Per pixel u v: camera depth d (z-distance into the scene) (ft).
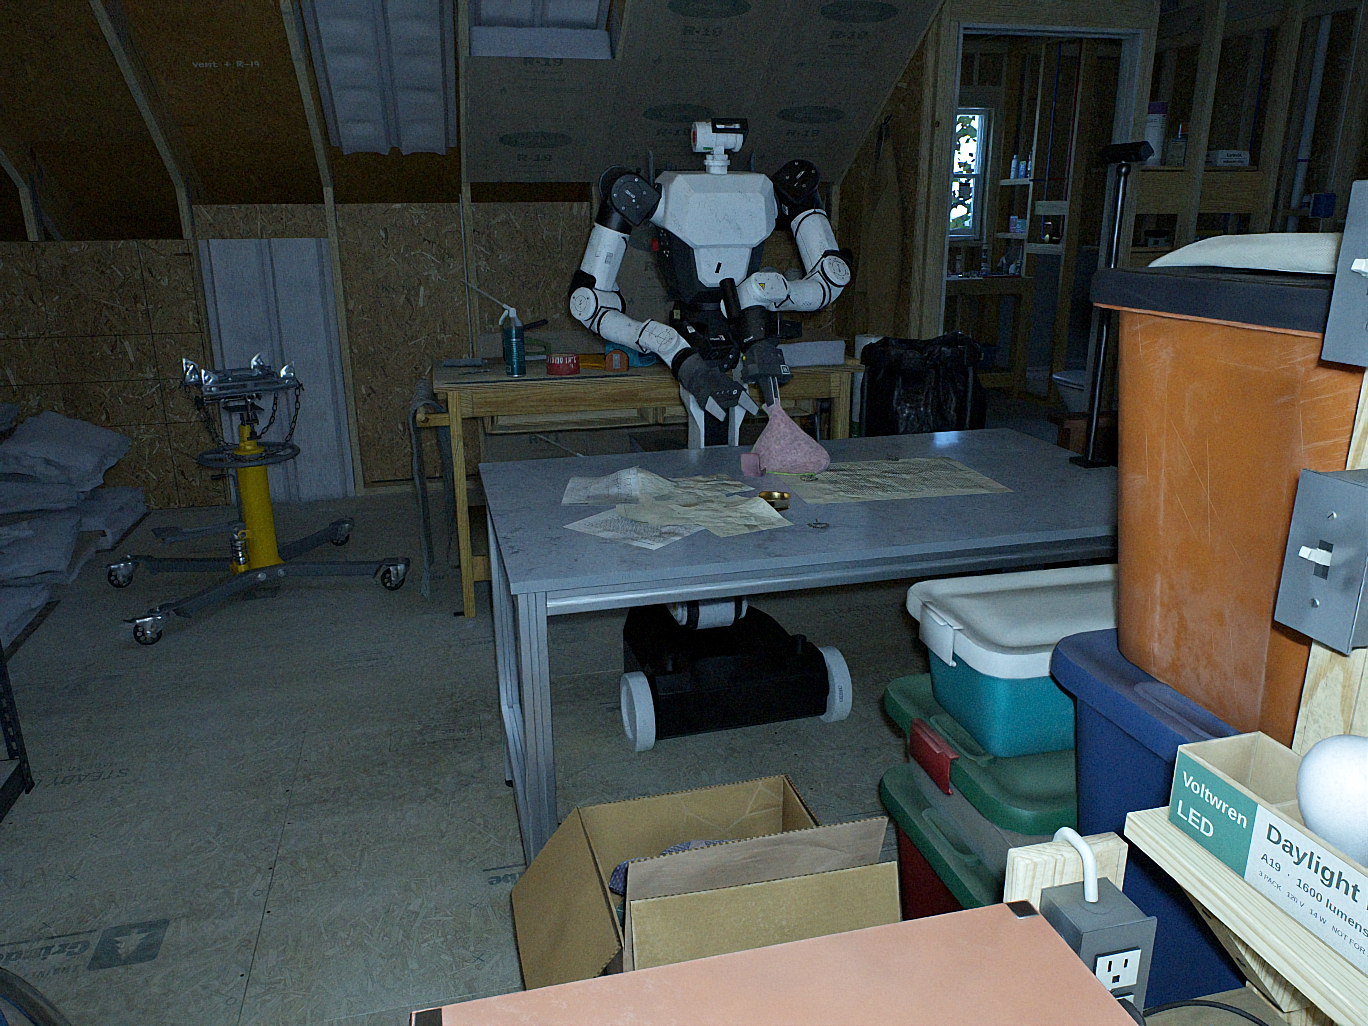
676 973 1.971
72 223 15.359
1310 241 2.994
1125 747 3.521
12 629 10.611
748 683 8.257
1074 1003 1.887
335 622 11.048
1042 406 22.702
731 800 5.168
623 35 12.573
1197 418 3.074
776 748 8.375
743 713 8.322
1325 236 2.968
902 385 11.813
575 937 4.278
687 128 14.521
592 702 9.190
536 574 4.994
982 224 24.245
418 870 6.862
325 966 5.993
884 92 14.340
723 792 5.141
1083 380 17.191
